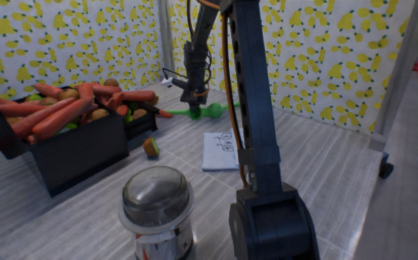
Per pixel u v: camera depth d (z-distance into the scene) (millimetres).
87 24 923
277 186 290
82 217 514
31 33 795
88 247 453
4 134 461
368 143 739
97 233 480
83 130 579
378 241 1304
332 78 788
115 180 614
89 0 906
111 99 691
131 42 1088
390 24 644
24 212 529
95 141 611
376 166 643
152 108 777
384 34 659
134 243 360
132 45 1096
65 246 456
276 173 291
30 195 573
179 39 1185
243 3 295
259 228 268
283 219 276
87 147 599
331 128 822
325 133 795
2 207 543
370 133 771
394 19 635
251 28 295
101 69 1013
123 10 1020
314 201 542
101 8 948
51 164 543
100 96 856
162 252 357
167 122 882
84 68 957
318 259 269
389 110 688
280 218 277
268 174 289
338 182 593
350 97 772
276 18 838
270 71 926
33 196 570
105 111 638
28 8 773
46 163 534
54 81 886
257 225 270
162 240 343
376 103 730
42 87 737
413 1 599
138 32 1103
